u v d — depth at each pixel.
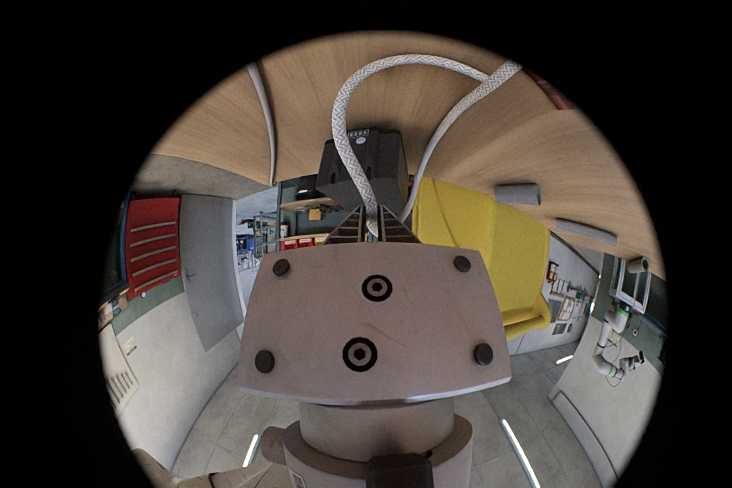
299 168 0.155
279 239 1.312
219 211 1.134
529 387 1.931
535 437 1.100
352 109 0.057
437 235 0.705
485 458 1.097
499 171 0.119
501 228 0.480
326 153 0.094
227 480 0.055
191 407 0.879
